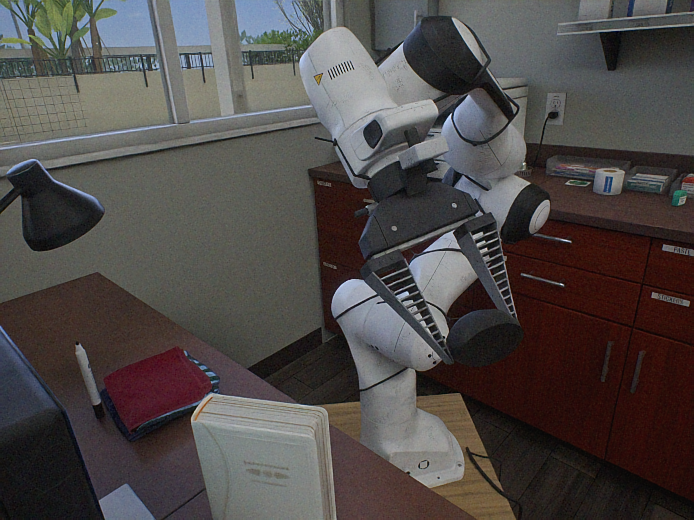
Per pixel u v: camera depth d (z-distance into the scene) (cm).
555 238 136.1
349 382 210.6
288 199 201.9
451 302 86.8
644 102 156.5
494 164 77.3
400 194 50.3
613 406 144.7
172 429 82.0
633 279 129.1
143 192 155.7
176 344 107.2
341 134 51.2
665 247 121.3
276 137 189.7
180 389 86.3
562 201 142.9
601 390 145.8
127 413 81.7
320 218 211.8
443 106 57.3
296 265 214.6
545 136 181.8
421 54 53.1
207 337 188.1
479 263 51.3
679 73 147.8
